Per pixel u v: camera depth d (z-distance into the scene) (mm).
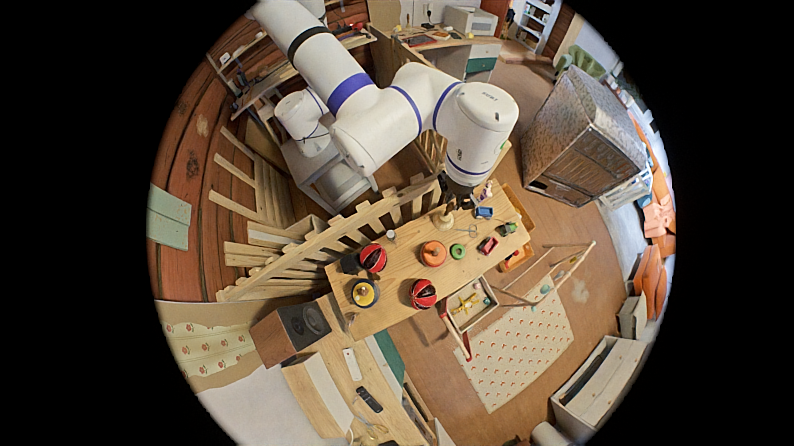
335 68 186
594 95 542
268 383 450
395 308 585
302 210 1421
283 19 124
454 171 322
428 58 1460
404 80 237
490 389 1053
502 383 1059
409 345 1171
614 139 554
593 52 1097
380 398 616
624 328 908
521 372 1071
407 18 904
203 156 510
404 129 245
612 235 1303
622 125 501
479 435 935
